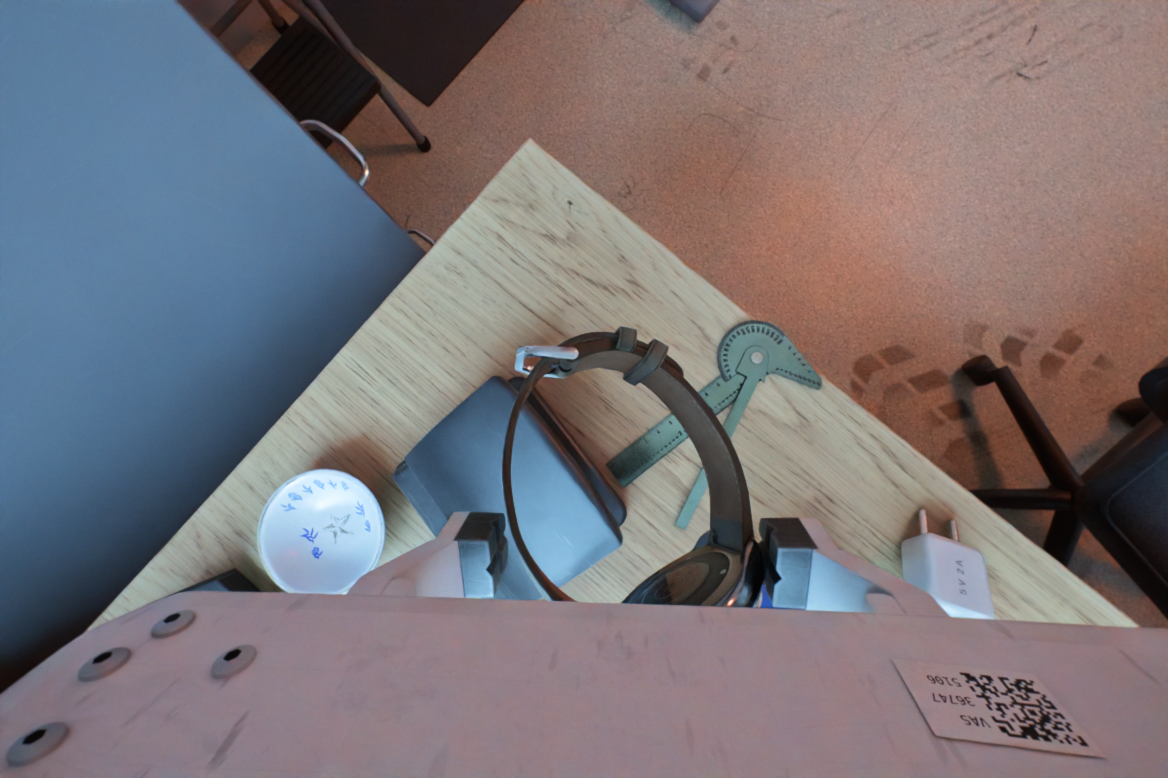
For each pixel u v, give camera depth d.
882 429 0.312
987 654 0.077
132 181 0.229
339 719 0.069
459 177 1.098
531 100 1.109
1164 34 1.099
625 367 0.152
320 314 0.412
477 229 0.326
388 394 0.319
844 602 0.112
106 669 0.078
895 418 1.045
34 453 0.288
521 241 0.325
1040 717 0.067
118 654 0.081
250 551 0.312
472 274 0.324
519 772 0.061
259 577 0.311
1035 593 0.304
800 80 1.104
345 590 0.284
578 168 1.096
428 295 0.323
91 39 0.186
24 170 0.197
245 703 0.072
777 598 0.123
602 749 0.064
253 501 0.315
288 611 0.090
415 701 0.071
